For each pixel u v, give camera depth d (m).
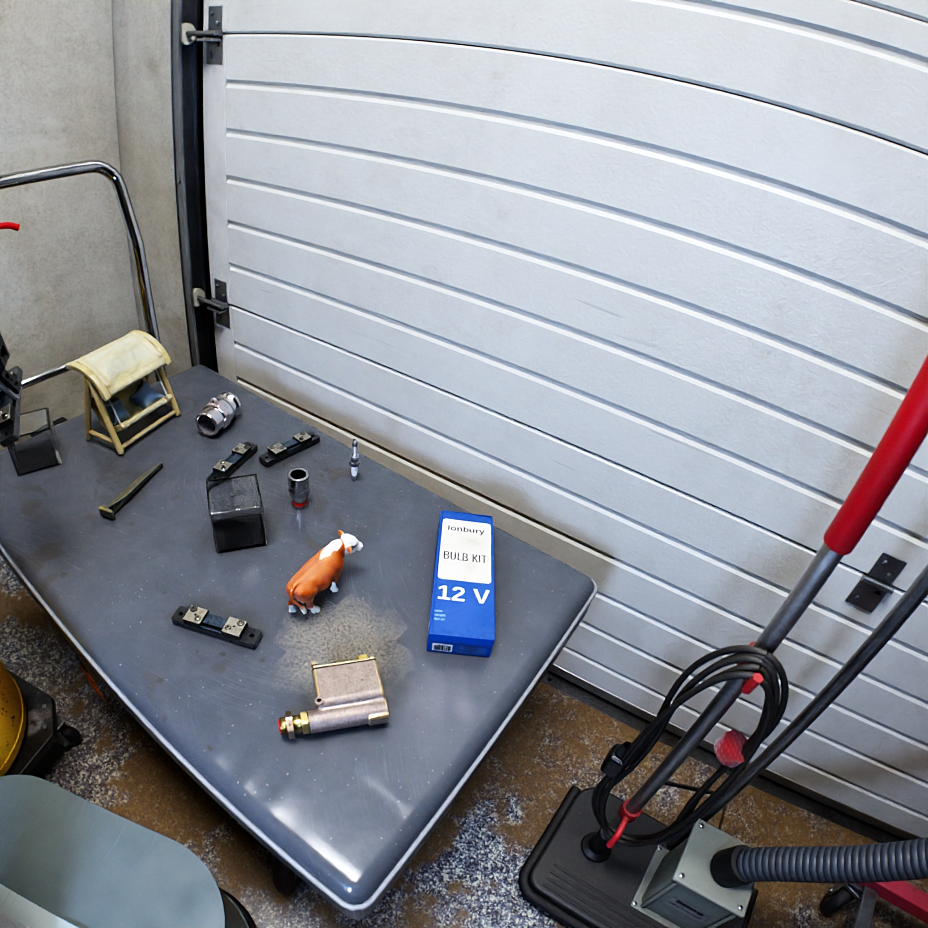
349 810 0.552
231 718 0.611
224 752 0.577
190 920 0.585
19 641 1.135
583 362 0.932
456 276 0.973
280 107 0.978
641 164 0.742
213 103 1.046
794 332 0.744
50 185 1.216
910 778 0.959
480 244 0.925
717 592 1.002
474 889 0.920
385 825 0.547
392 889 0.900
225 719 0.609
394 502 0.965
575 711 1.263
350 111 0.915
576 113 0.749
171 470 0.938
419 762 0.611
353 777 0.584
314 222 1.067
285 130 0.997
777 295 0.733
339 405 1.268
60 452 0.923
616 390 0.926
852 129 0.593
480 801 1.063
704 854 0.804
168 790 0.964
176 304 1.502
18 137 1.088
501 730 0.677
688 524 0.971
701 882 0.766
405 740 0.630
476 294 0.972
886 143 0.578
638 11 0.642
